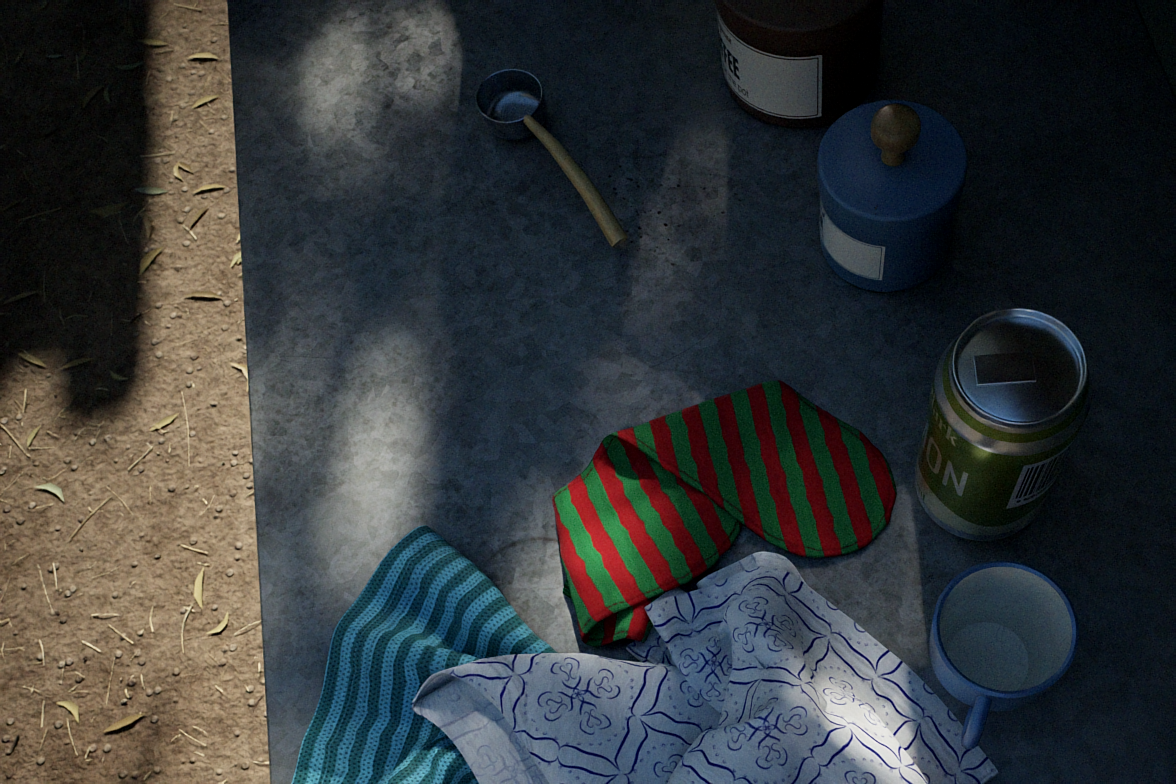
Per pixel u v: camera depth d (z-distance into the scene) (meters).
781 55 0.556
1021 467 0.436
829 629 0.503
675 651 0.490
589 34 0.631
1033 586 0.467
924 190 0.514
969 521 0.491
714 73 0.619
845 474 0.531
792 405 0.542
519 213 0.592
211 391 1.562
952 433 0.433
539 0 0.641
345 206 0.596
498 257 0.583
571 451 0.544
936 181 0.516
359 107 0.619
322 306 0.576
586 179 0.567
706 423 0.533
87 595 1.463
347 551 0.530
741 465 0.532
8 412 1.559
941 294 0.567
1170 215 0.578
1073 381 0.421
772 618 0.480
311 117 0.617
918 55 0.619
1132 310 0.560
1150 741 0.488
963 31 0.623
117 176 1.693
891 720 0.491
